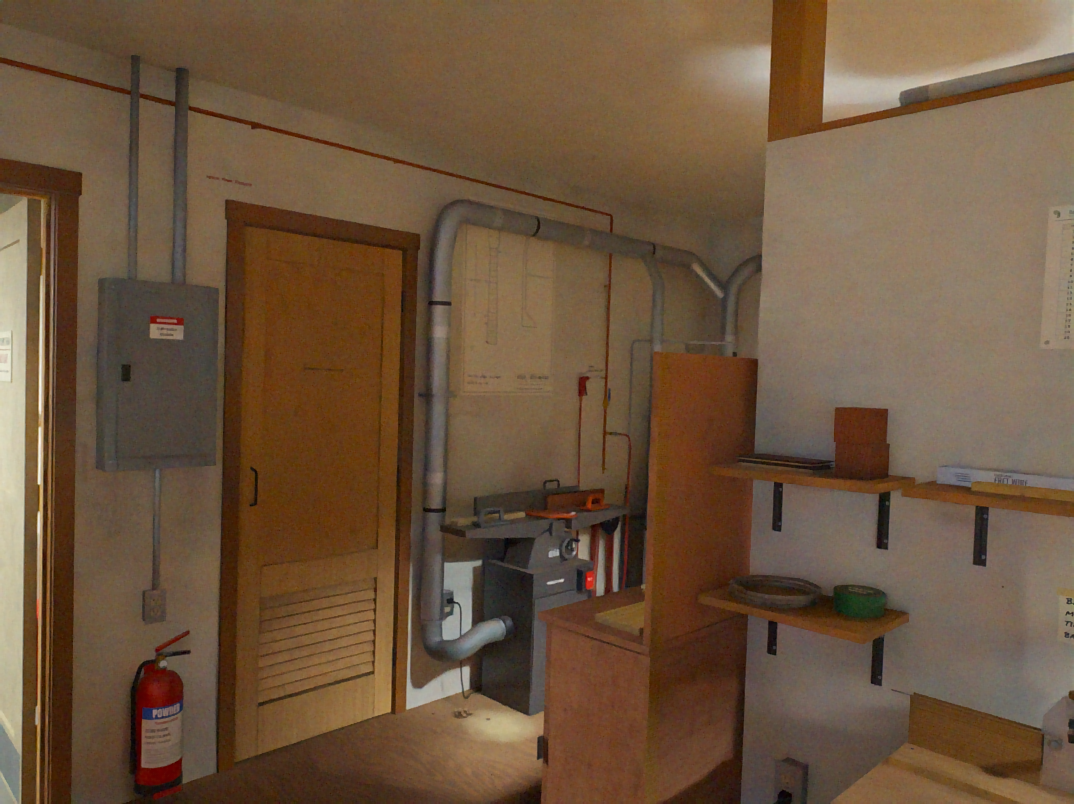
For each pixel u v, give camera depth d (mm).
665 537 1825
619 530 4598
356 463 3364
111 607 2696
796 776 1916
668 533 1836
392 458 3477
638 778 1839
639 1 2143
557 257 4140
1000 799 1455
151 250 2737
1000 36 2288
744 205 4567
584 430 4347
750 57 2489
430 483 3506
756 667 2044
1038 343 1604
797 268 1965
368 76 2748
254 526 3046
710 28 2294
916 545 1769
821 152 1922
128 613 2735
